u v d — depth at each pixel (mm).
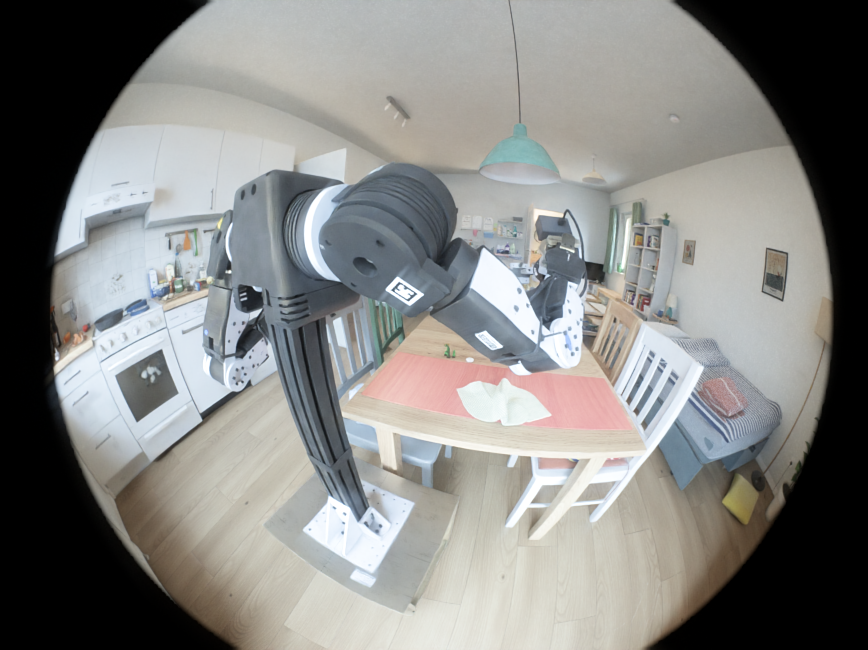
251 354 337
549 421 541
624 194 3732
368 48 970
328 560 337
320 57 947
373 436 828
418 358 840
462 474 1127
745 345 964
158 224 794
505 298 215
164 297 782
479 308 200
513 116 2117
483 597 467
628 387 841
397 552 401
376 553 384
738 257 1062
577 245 371
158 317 714
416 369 770
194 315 1010
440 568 612
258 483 830
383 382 687
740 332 1060
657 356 694
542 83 1335
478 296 196
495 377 743
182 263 1155
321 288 236
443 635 290
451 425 539
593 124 1794
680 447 811
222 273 257
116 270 495
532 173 887
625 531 611
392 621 342
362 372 1071
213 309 268
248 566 366
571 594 391
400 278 179
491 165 875
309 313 223
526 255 5005
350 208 148
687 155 1379
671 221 2309
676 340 1486
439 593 492
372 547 402
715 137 713
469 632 301
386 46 977
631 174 2835
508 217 5259
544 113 1889
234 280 229
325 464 336
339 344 2471
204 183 995
